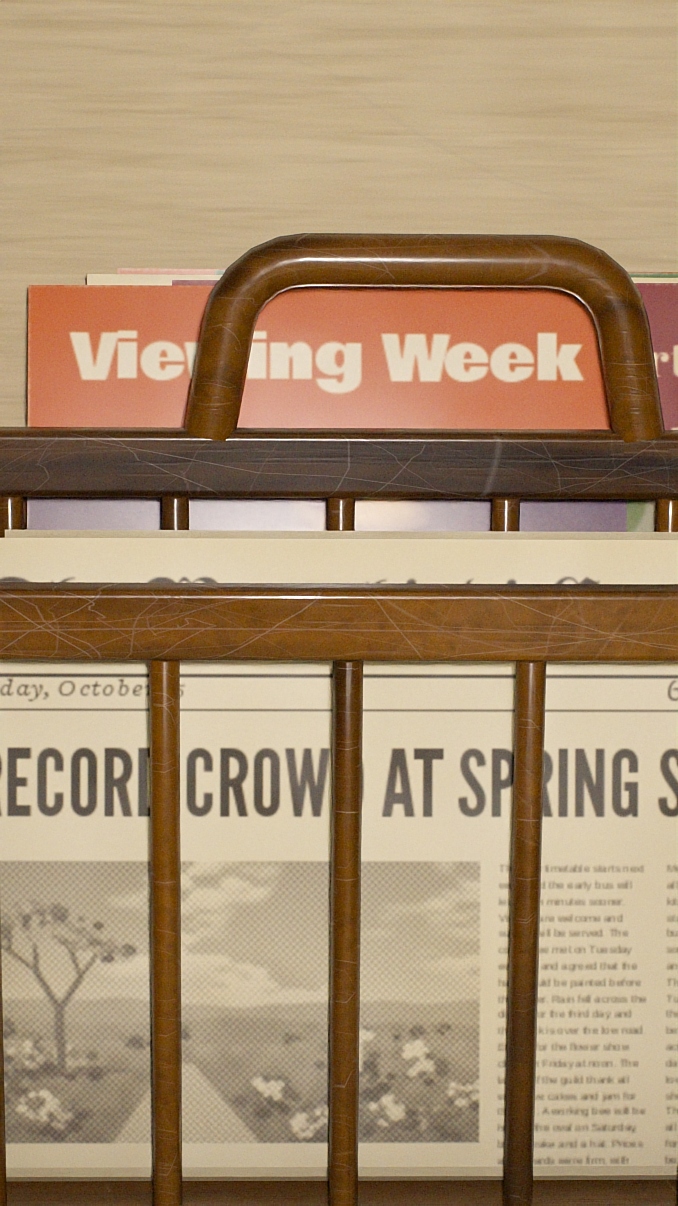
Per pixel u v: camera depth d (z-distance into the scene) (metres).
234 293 0.893
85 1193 0.888
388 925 0.891
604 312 0.899
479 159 1.032
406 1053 0.891
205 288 0.985
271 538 0.901
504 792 0.891
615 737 0.892
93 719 0.888
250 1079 0.890
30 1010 0.887
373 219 1.037
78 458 0.905
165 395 0.983
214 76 1.026
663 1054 0.893
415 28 1.021
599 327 0.904
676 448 0.910
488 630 0.819
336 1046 0.849
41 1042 0.888
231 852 0.889
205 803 0.889
